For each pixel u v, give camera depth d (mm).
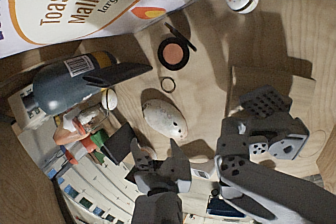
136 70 177
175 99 228
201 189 2363
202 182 2169
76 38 80
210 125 223
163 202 80
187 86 203
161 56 188
